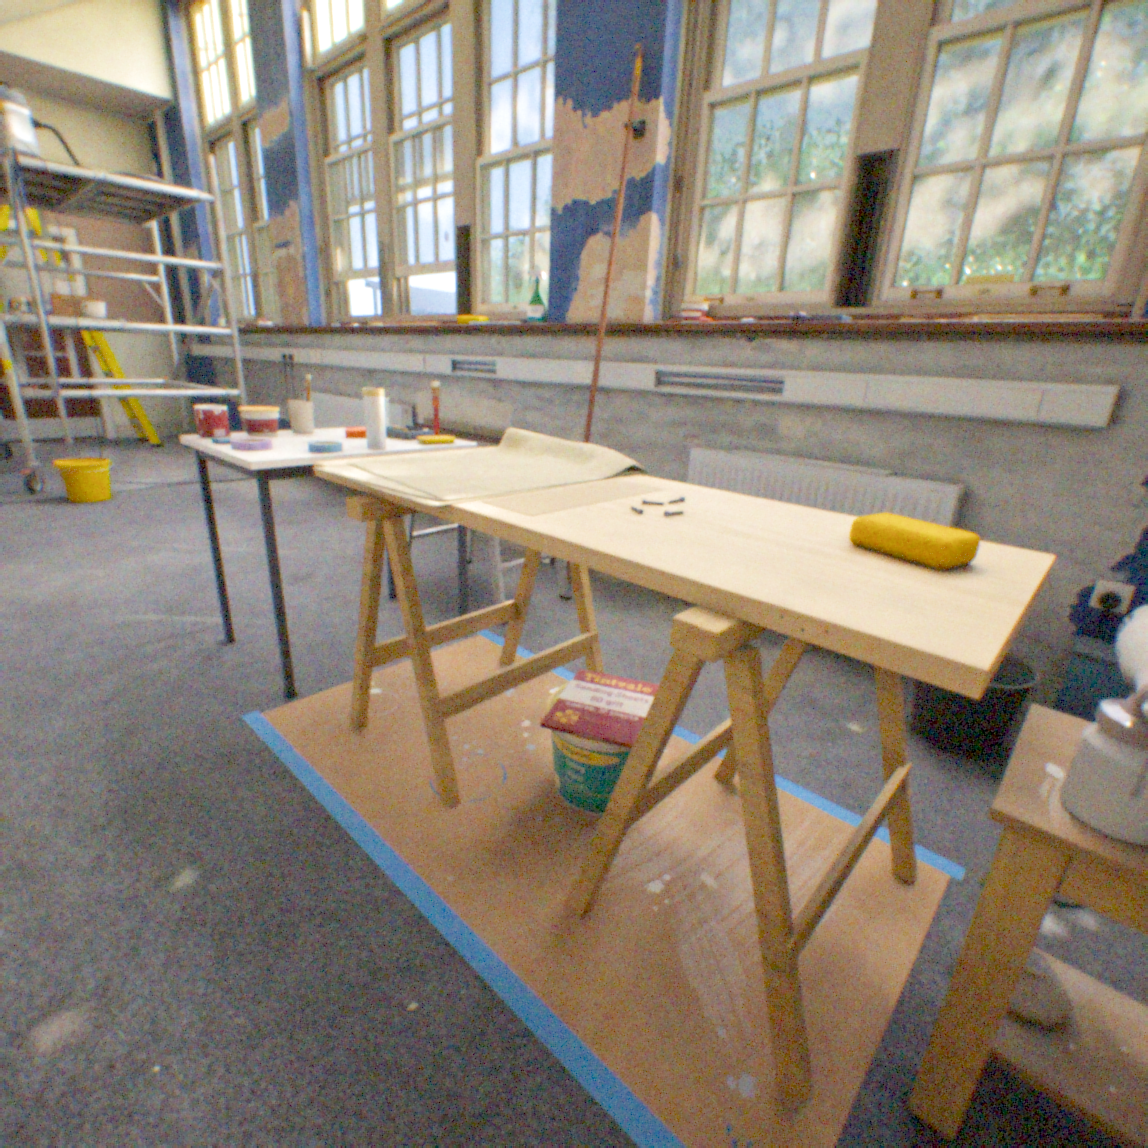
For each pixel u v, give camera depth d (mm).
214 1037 937
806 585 818
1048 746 839
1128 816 655
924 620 718
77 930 1095
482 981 1044
